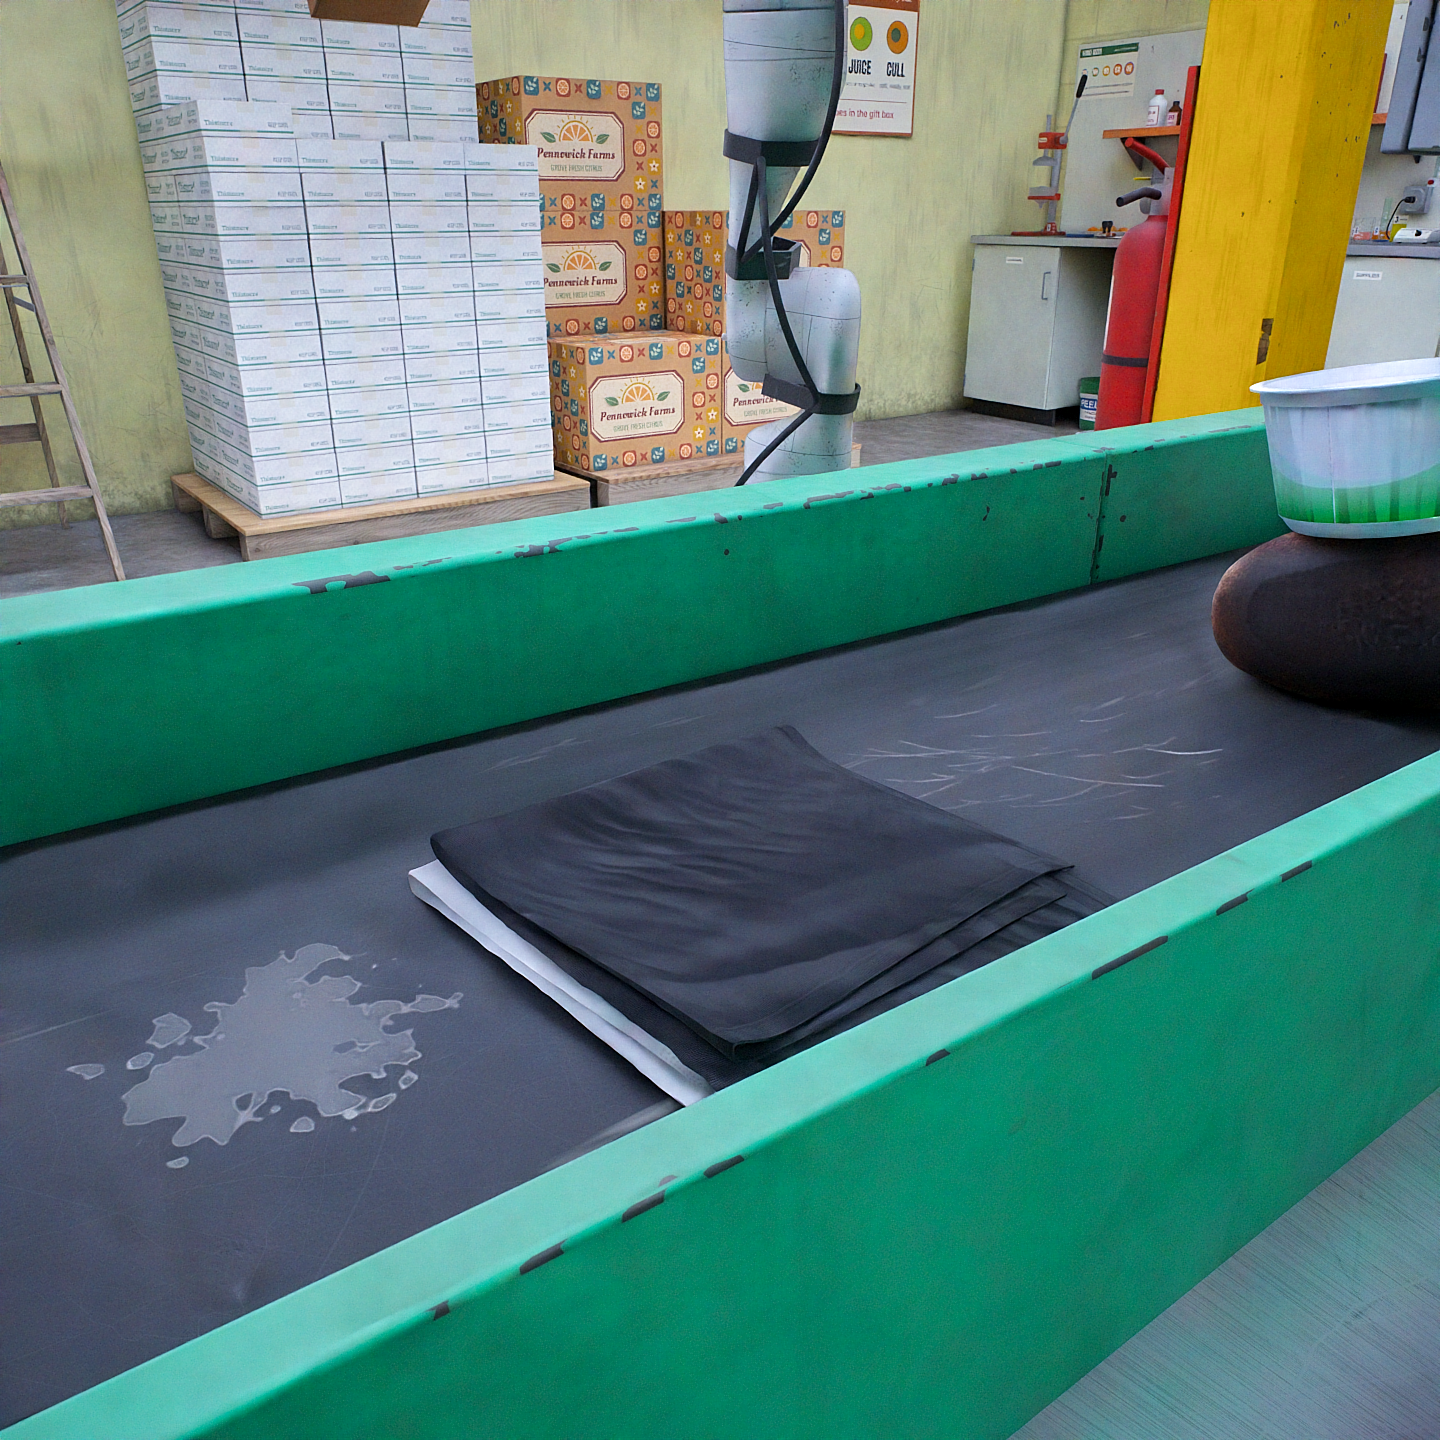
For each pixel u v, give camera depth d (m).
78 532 4.216
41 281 4.072
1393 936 0.260
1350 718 0.496
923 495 0.583
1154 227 1.998
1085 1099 0.204
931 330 6.409
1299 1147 0.268
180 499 4.454
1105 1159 0.216
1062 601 0.644
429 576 0.450
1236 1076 0.237
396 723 0.461
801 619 0.563
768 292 0.957
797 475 0.998
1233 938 0.216
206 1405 0.123
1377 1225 0.285
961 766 0.451
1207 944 0.211
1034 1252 0.212
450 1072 0.289
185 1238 0.242
